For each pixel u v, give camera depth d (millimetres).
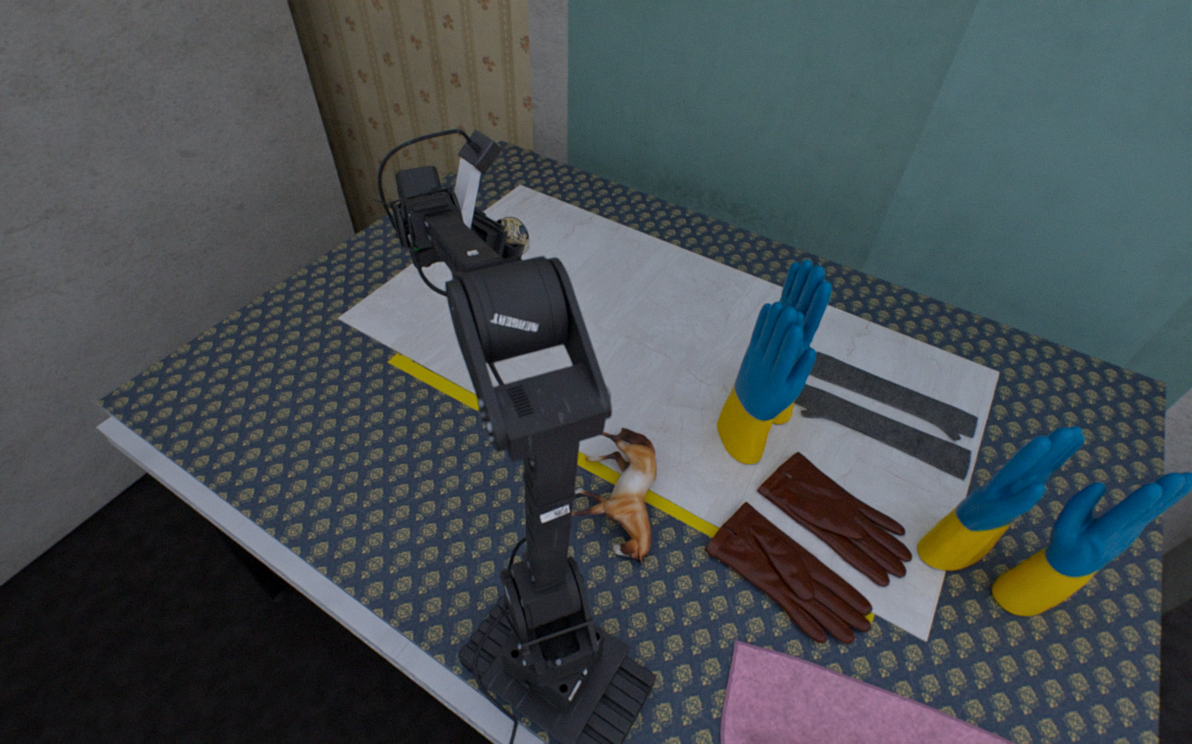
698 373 1227
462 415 1145
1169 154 1139
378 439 1104
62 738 1523
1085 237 1290
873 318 1355
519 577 682
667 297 1375
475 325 441
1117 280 1308
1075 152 1209
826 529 991
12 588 1763
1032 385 1237
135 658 1650
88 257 1614
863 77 1318
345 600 916
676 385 1205
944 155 1330
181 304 1885
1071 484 1084
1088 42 1101
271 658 1659
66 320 1629
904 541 998
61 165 1485
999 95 1215
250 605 1751
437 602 915
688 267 1448
